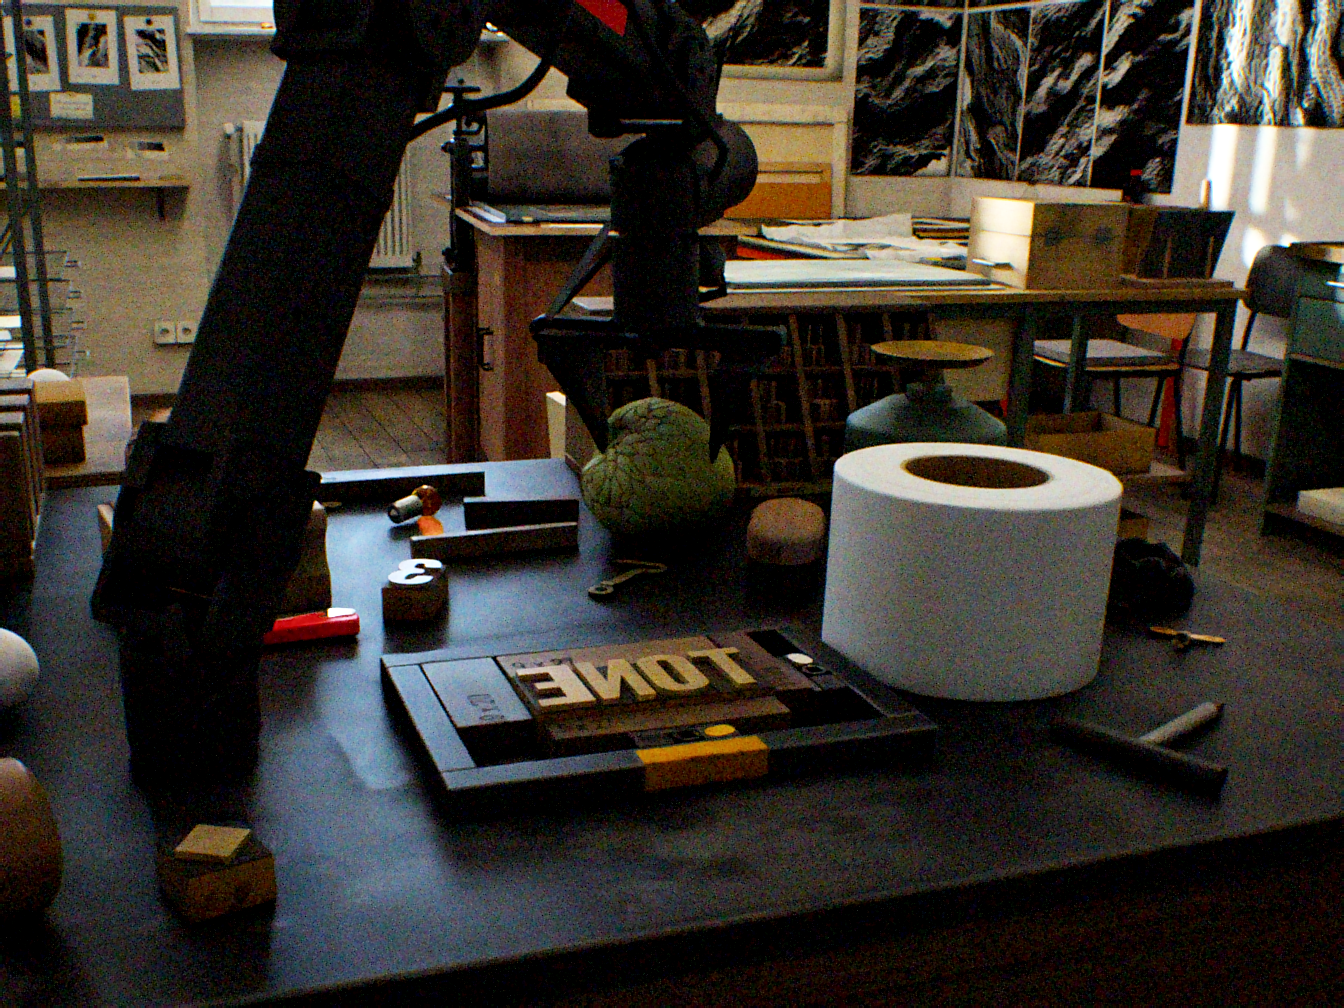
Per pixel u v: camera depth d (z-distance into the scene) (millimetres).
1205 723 709
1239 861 609
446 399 5074
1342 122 4649
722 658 729
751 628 794
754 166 954
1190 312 2952
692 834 597
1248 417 5212
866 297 1228
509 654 751
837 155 6649
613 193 902
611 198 908
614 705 677
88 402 1480
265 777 642
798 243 5437
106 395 1518
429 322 6493
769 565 889
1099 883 586
